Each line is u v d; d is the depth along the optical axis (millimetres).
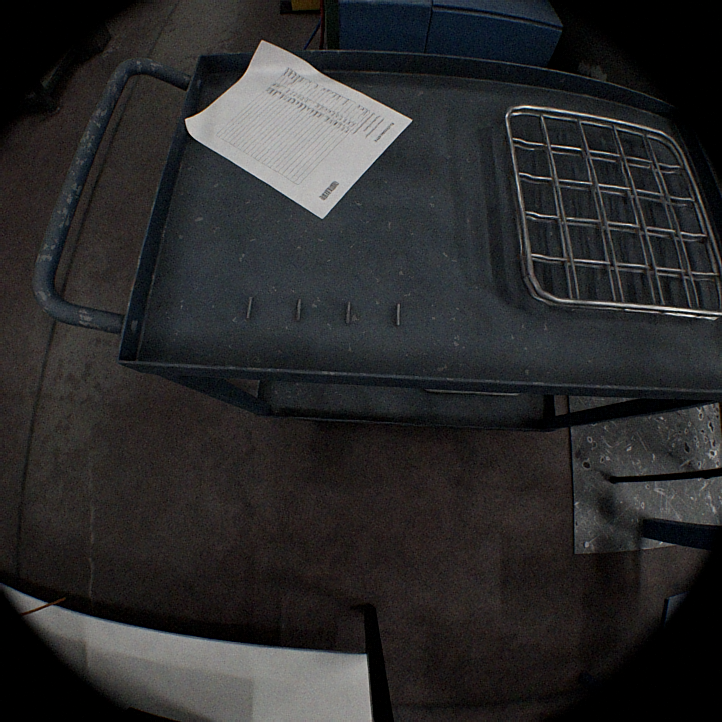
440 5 656
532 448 1129
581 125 469
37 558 1054
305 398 1024
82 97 1566
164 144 1455
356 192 477
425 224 464
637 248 454
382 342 426
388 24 702
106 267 1312
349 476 1118
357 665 789
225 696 770
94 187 1411
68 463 1134
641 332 424
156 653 795
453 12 661
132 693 763
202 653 797
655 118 519
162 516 1093
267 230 465
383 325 431
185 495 1109
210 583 1043
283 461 1132
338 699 769
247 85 533
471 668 970
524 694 941
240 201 477
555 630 989
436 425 966
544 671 957
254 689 775
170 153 463
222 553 1066
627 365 414
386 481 1113
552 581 1027
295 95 523
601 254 451
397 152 493
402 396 1021
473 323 430
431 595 1028
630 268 446
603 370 413
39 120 1546
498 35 697
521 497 1093
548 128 505
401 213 468
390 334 428
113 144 1468
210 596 1034
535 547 1054
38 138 1509
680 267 426
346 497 1103
